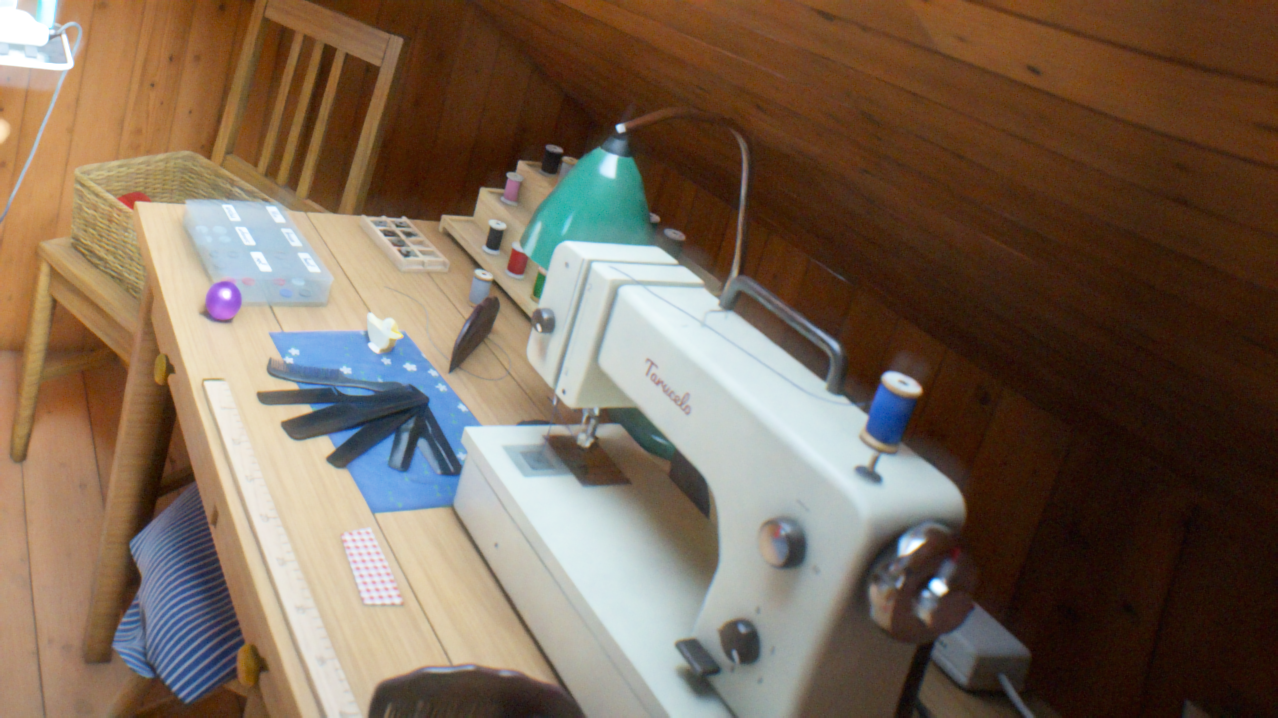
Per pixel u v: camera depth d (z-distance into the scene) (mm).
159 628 1070
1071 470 1386
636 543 784
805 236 1772
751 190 1058
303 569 800
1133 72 568
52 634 1546
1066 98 656
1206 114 551
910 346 1666
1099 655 1361
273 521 838
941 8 703
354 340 1165
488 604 799
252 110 2312
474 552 859
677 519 824
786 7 936
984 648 789
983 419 1513
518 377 1164
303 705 667
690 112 988
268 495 868
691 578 751
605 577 738
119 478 1431
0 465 1913
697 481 918
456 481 950
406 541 857
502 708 649
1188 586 1290
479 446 878
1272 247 629
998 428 1488
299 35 1981
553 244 946
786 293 1948
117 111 2218
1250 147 552
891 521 556
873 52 865
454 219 1533
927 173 1005
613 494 845
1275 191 574
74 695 1439
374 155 1837
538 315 861
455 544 865
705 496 898
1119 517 1338
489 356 1197
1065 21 585
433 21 2393
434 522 888
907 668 597
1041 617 1411
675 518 825
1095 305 924
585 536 783
